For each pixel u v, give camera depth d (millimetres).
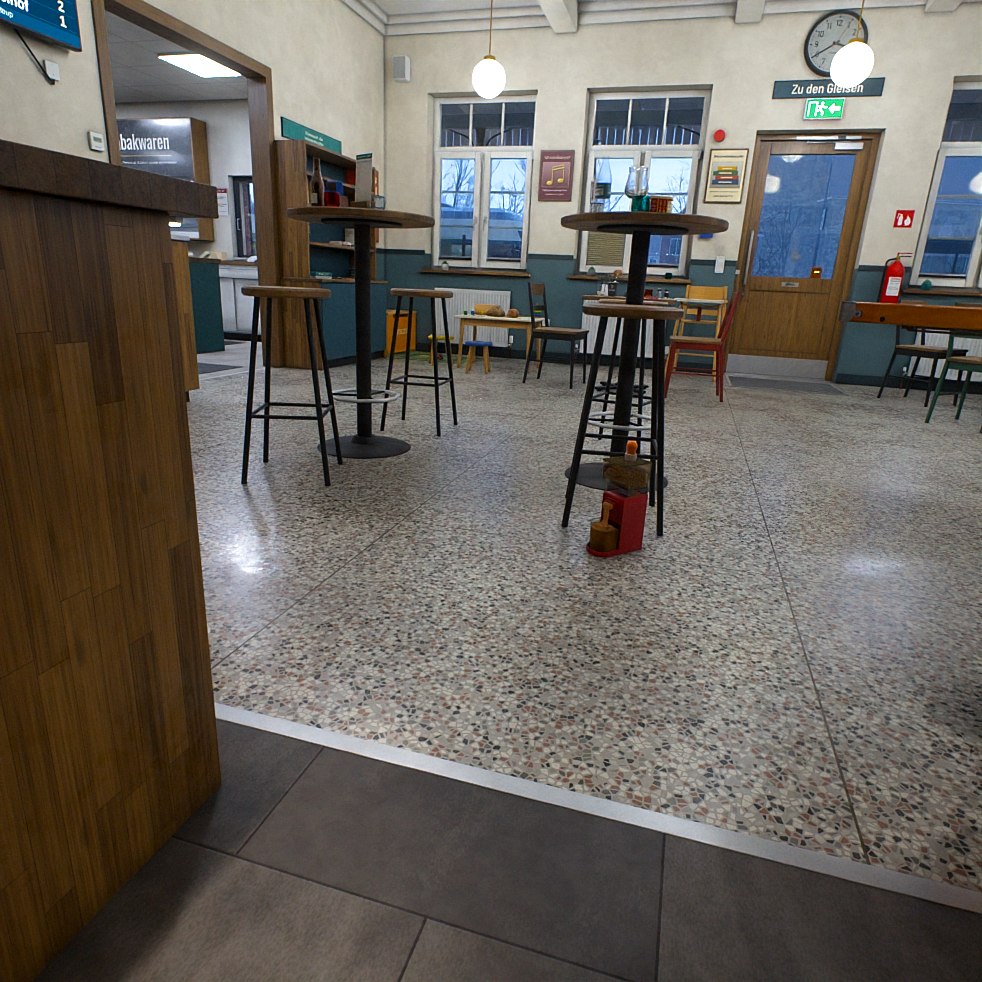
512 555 2083
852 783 1170
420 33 6867
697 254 6714
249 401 2590
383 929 869
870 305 1207
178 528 925
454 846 1002
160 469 878
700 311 6329
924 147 5945
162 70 6668
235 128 7753
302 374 5624
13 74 3400
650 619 1719
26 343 678
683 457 3413
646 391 5569
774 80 6127
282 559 1976
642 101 10442
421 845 1001
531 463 3164
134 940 840
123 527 831
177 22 4346
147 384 838
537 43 6605
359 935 860
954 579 2057
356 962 826
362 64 6657
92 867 853
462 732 1255
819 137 6293
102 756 846
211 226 8143
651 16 6241
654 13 6227
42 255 683
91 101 3841
